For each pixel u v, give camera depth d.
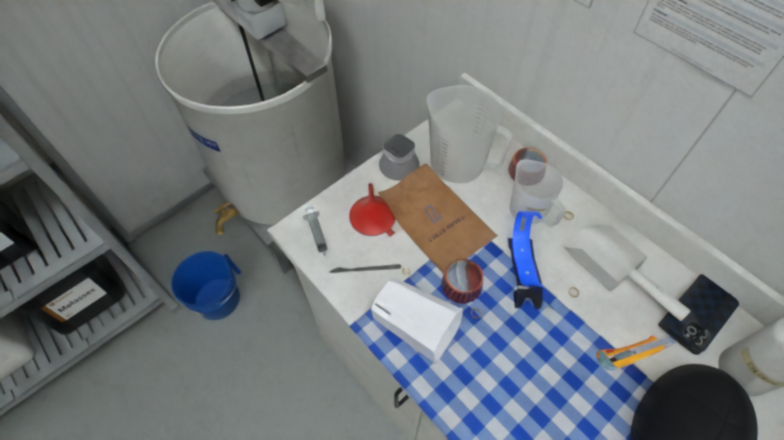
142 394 1.764
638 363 0.915
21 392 1.640
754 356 0.811
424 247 1.060
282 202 1.668
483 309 0.981
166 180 2.042
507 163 1.181
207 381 1.784
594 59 0.930
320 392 1.752
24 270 1.421
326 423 1.695
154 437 1.683
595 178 1.076
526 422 0.864
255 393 1.756
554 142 1.112
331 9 1.585
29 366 1.688
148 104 1.758
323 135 1.552
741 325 0.948
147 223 2.120
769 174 0.793
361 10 1.453
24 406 1.749
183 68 1.554
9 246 1.388
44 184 1.592
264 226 1.787
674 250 1.017
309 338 1.862
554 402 0.881
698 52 0.768
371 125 1.850
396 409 1.354
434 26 1.238
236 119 1.325
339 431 1.680
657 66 0.839
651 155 0.954
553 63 1.012
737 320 0.954
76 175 1.703
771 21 0.666
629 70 0.885
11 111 1.423
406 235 1.081
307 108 1.405
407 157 1.124
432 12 1.213
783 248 0.847
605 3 0.847
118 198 1.933
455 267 1.010
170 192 2.100
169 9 1.587
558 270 1.024
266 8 1.329
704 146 0.856
